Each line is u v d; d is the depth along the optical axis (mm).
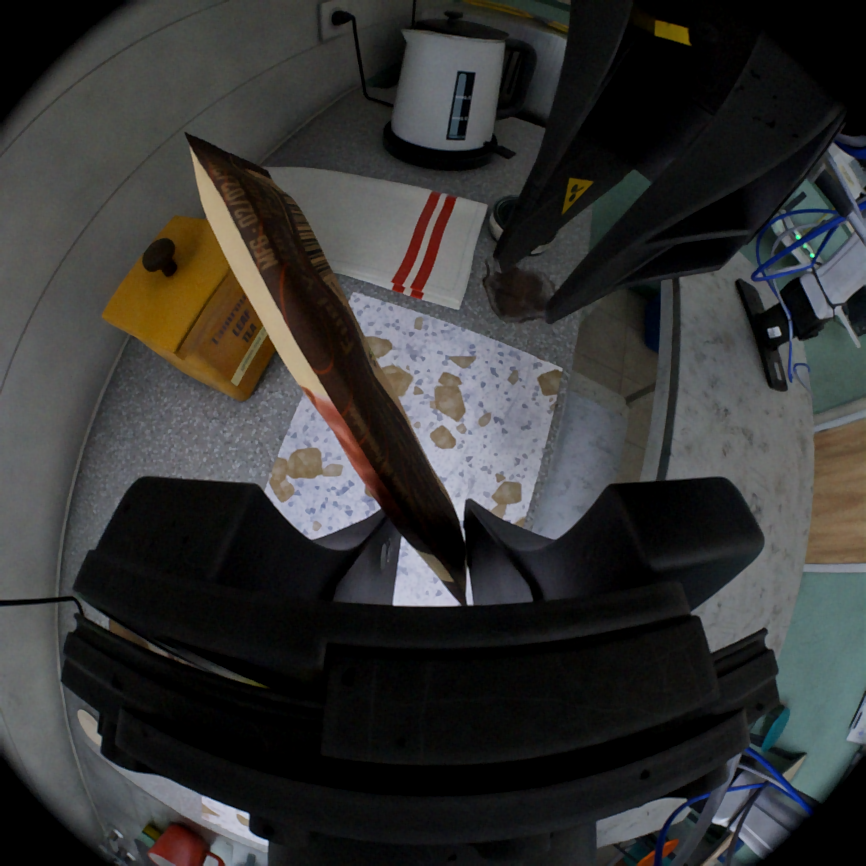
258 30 164
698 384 325
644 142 76
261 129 325
